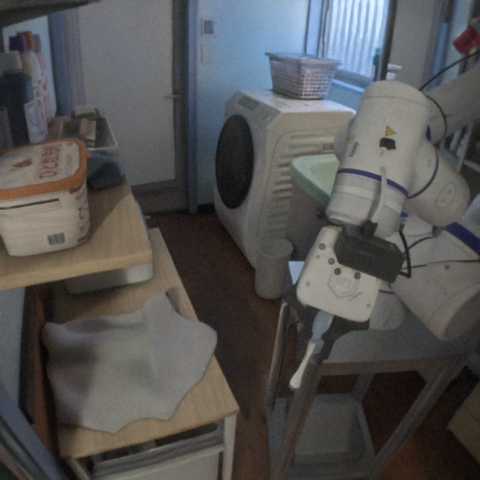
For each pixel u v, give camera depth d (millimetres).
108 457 875
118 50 2337
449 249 672
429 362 827
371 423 1551
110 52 2323
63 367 761
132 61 2416
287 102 2132
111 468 747
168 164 2944
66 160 454
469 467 1312
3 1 327
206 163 2959
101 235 484
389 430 1515
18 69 565
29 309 725
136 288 1063
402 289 744
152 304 890
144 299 1025
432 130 612
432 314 665
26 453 480
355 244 360
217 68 2583
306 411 914
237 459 1401
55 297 1003
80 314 955
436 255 693
